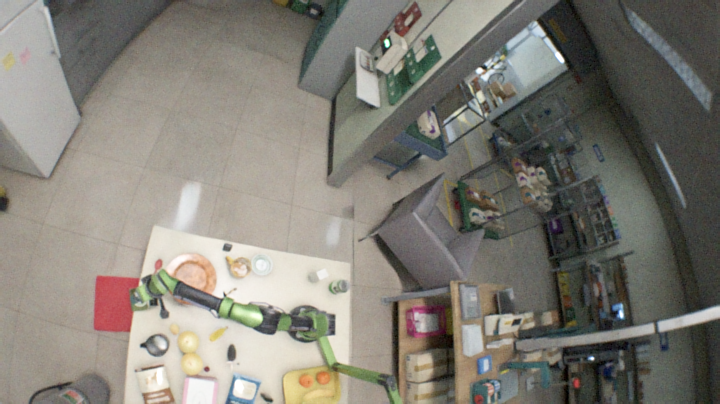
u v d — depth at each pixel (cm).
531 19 88.3
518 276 368.6
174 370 77.5
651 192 321.0
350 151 211.0
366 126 195.7
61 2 75.7
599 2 158.4
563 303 411.8
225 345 91.0
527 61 636.0
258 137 220.9
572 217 434.7
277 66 266.1
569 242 450.5
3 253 88.3
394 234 197.1
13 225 96.9
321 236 217.1
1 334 73.1
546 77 424.5
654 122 212.8
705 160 106.8
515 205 455.5
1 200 92.1
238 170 200.4
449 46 125.6
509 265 362.9
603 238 394.9
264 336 100.1
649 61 135.3
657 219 304.3
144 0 160.5
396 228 192.5
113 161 149.8
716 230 115.8
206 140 194.6
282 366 98.5
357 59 194.1
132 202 149.8
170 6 221.1
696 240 186.0
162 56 197.1
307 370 102.5
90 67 131.7
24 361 77.1
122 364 112.5
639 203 342.8
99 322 86.8
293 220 209.5
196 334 87.1
